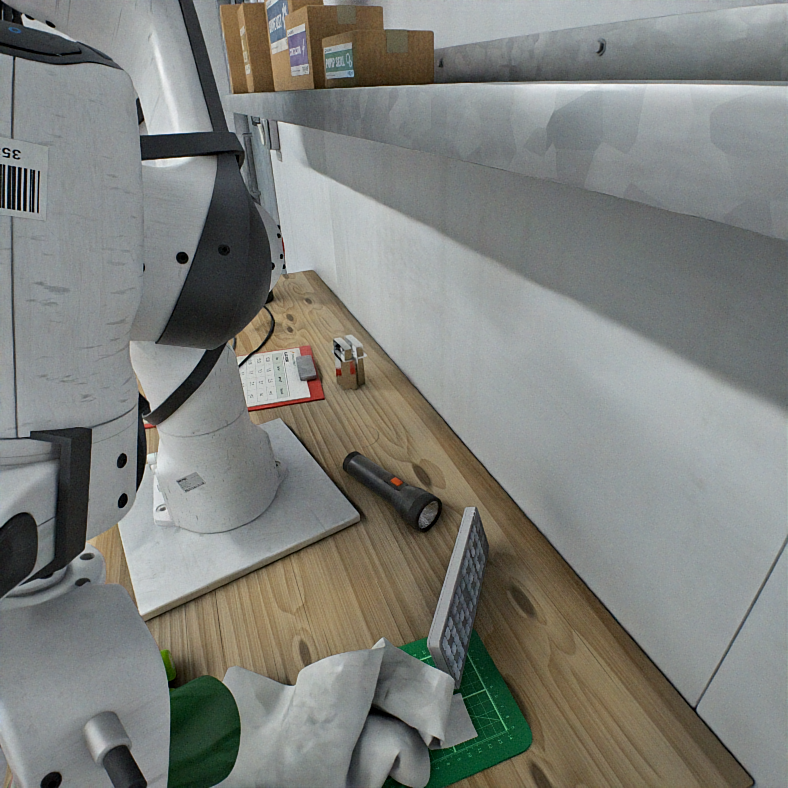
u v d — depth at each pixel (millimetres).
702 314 368
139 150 182
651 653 500
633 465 471
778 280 311
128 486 207
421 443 815
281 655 516
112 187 164
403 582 589
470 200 639
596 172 146
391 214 899
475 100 195
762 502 353
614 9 375
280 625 546
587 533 561
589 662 497
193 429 584
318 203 1374
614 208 424
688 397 396
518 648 514
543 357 568
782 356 319
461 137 211
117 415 189
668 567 455
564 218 485
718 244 344
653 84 123
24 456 163
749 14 283
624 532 502
